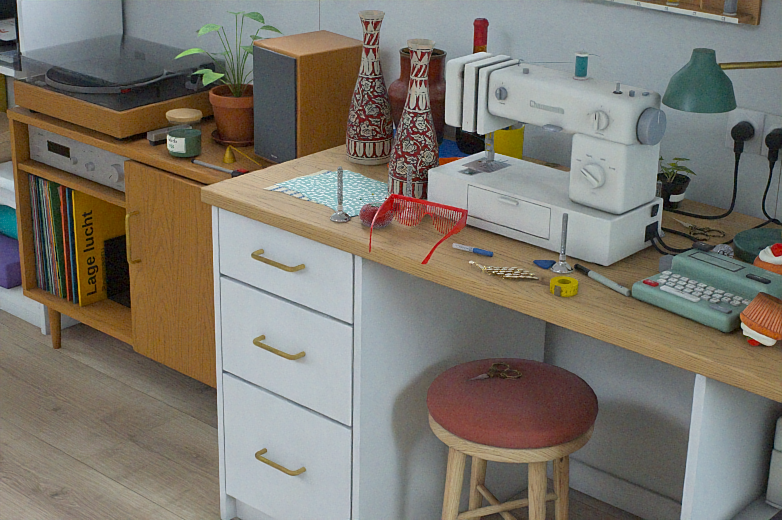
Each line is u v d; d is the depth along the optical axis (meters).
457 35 3.133
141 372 3.747
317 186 2.826
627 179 2.422
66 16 3.729
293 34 3.470
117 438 3.416
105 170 3.476
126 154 3.345
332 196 2.774
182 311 3.336
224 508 3.075
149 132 3.361
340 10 3.346
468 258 2.487
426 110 2.689
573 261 2.484
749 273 2.307
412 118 2.685
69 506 3.129
